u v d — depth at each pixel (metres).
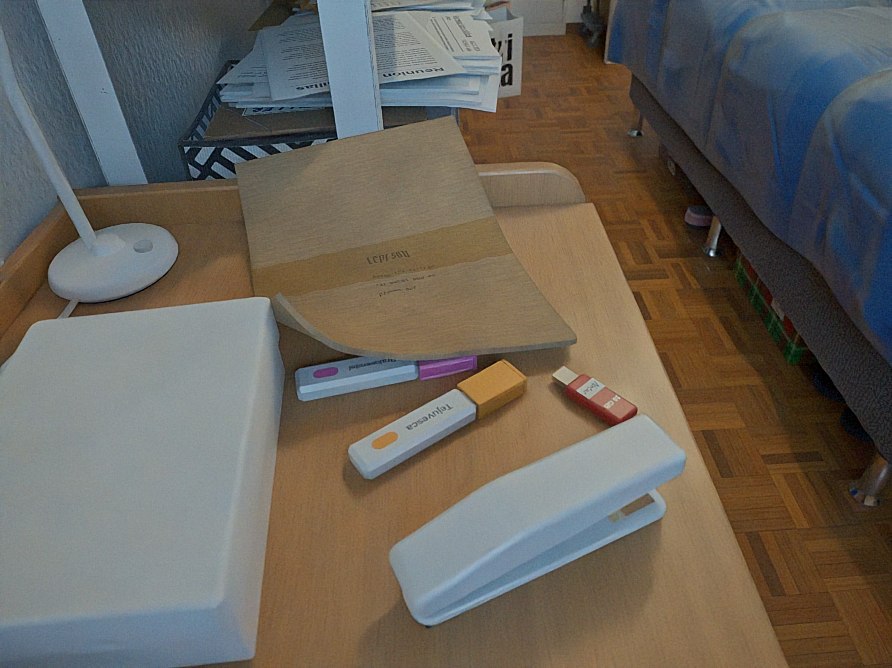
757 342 1.583
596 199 2.179
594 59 3.369
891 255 0.978
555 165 0.569
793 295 1.389
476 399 0.377
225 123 0.686
